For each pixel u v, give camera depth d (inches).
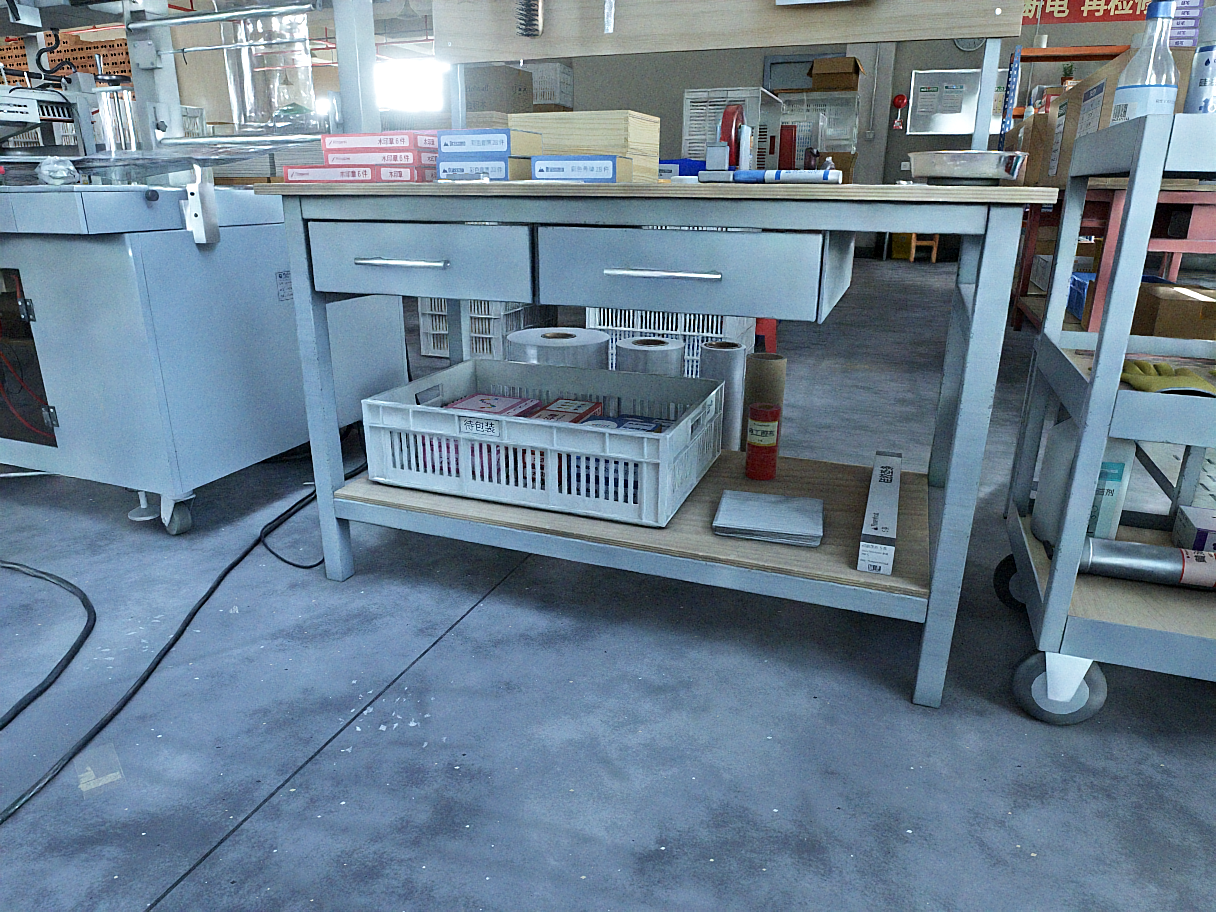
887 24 54.31
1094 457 38.20
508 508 55.83
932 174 39.43
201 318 64.75
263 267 70.37
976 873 35.05
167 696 47.02
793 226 41.18
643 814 38.49
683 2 58.61
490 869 35.26
